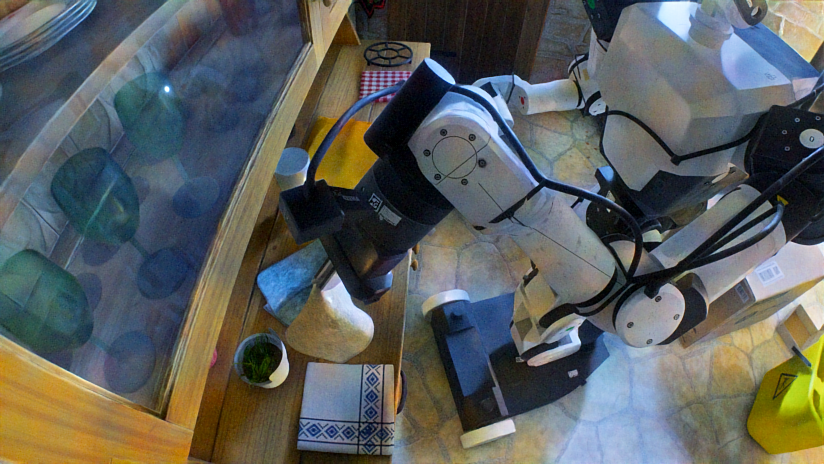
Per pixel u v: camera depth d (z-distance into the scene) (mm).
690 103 399
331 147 1007
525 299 1127
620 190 681
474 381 1340
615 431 1398
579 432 1402
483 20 2227
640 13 462
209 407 638
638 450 1347
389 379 679
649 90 464
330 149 1003
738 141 380
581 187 2144
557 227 353
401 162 353
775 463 1242
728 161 421
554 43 2331
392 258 411
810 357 1184
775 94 364
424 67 315
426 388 1505
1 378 124
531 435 1400
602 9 556
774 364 1527
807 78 376
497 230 342
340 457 608
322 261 806
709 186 516
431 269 1813
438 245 1889
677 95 415
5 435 121
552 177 2176
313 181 298
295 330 572
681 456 1317
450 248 1882
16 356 136
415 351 1591
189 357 316
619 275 383
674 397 1468
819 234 344
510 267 1833
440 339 1451
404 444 1377
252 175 434
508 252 1879
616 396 1483
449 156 307
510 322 1494
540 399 1323
